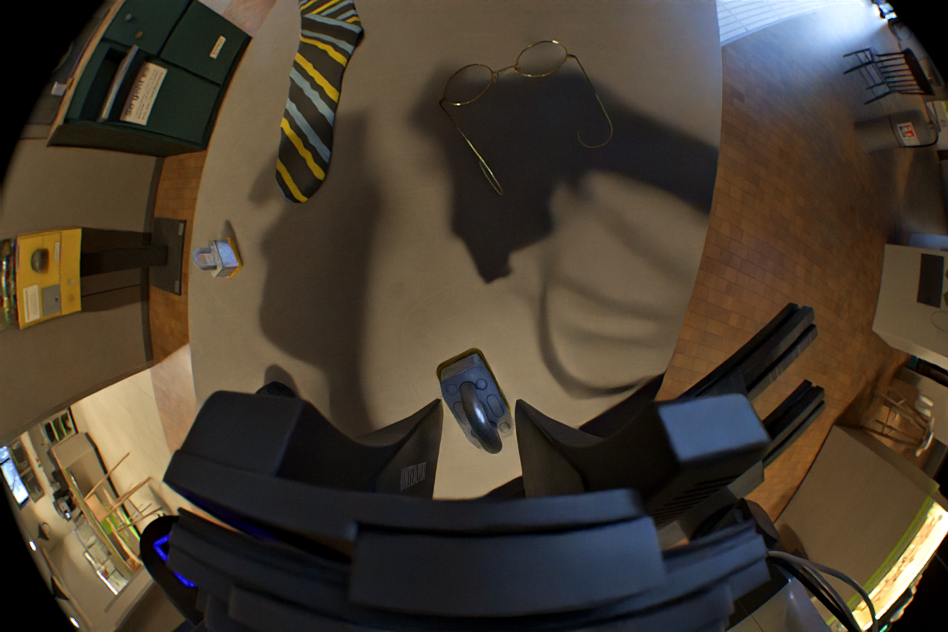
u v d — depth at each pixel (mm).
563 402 295
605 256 261
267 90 222
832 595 67
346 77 224
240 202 255
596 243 259
